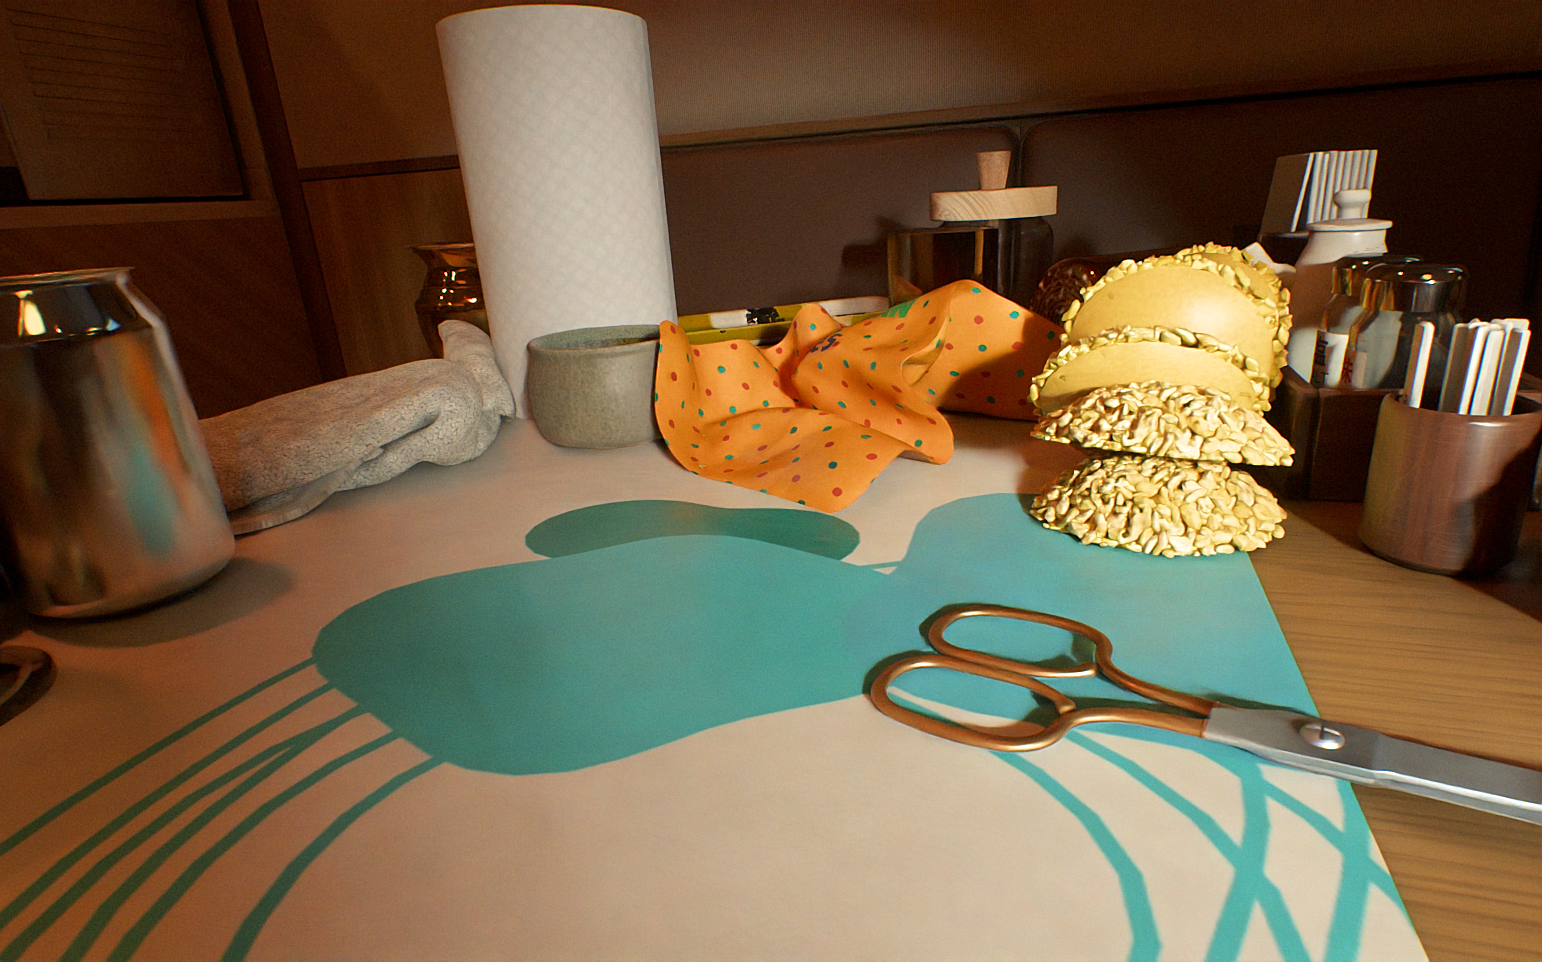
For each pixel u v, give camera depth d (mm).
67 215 1329
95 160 1385
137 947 156
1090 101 1117
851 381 425
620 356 427
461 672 242
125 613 291
